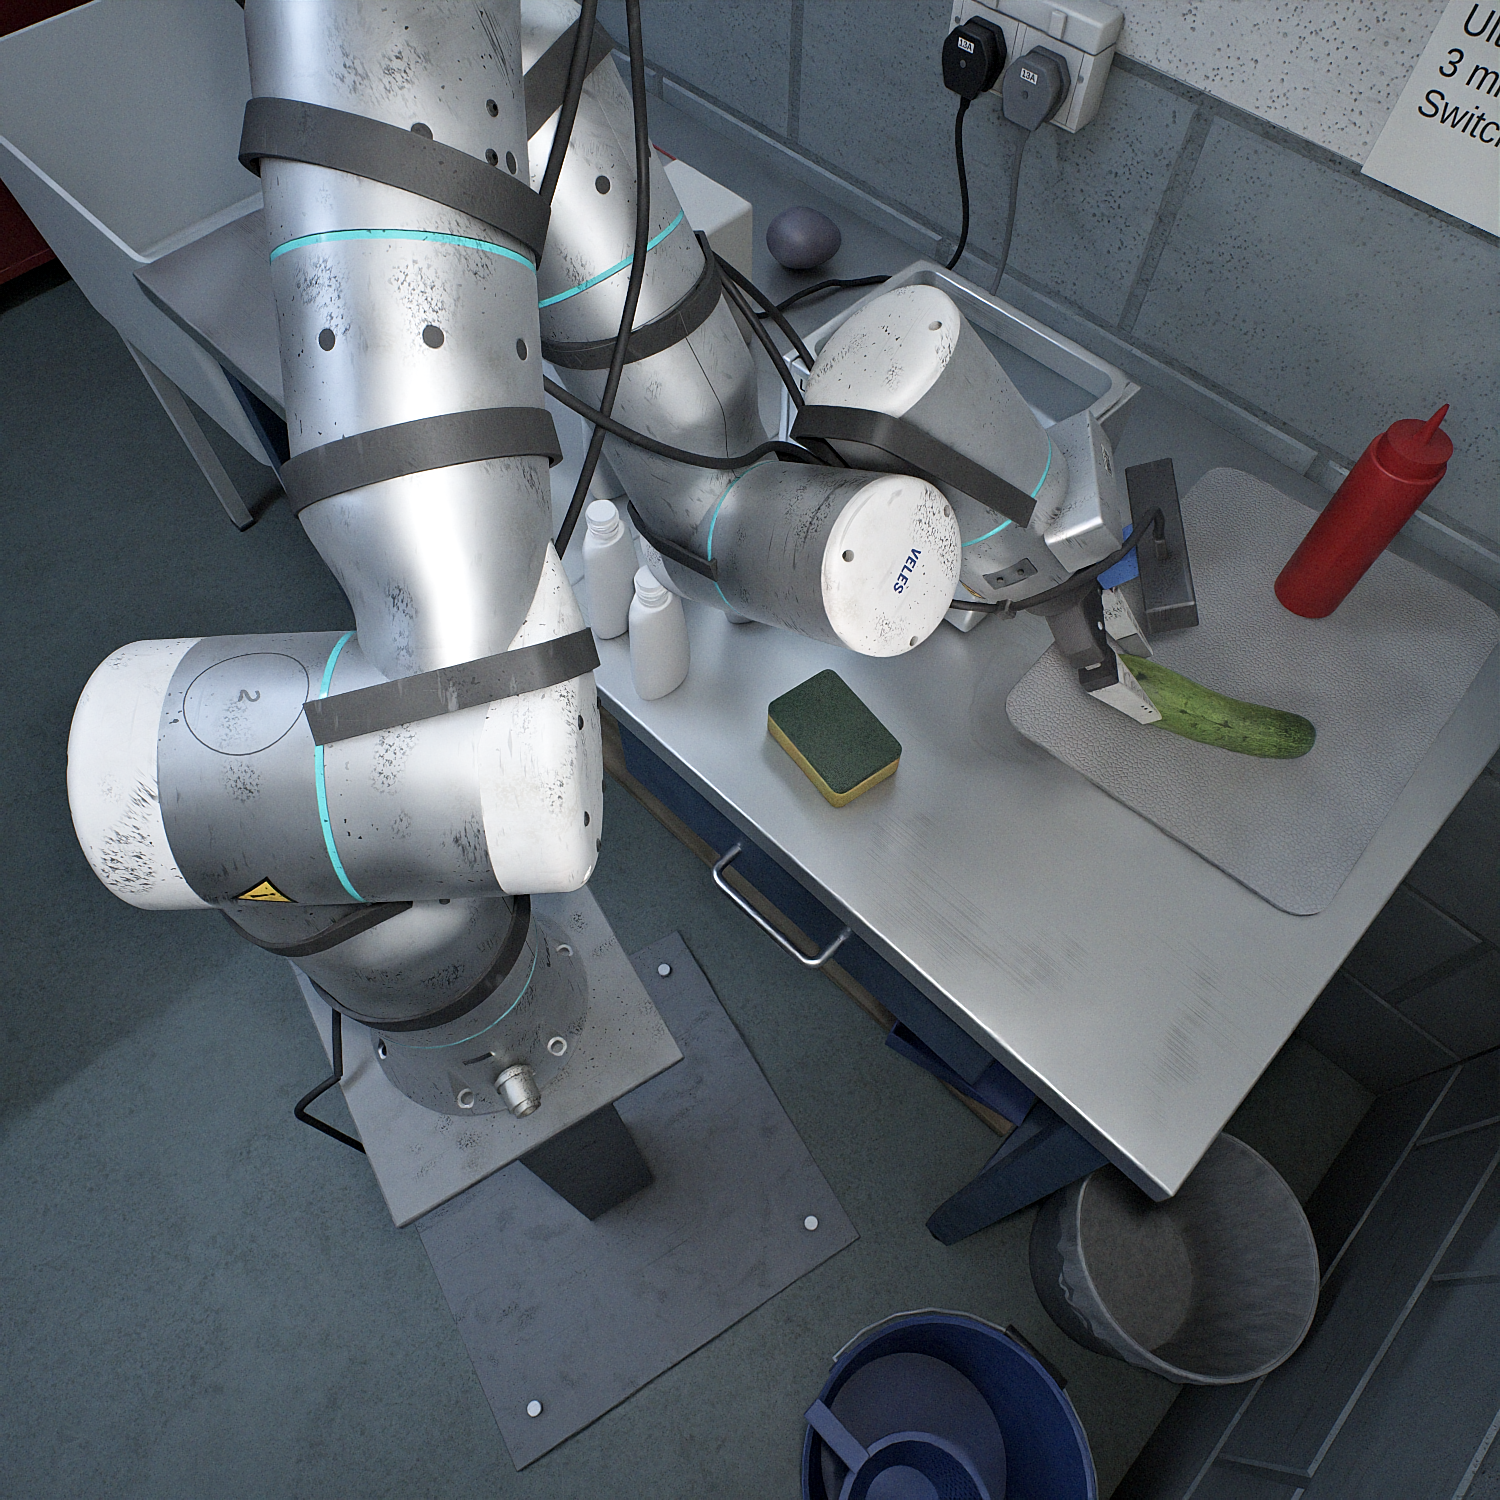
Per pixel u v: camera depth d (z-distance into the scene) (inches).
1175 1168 26.98
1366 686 34.07
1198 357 39.45
